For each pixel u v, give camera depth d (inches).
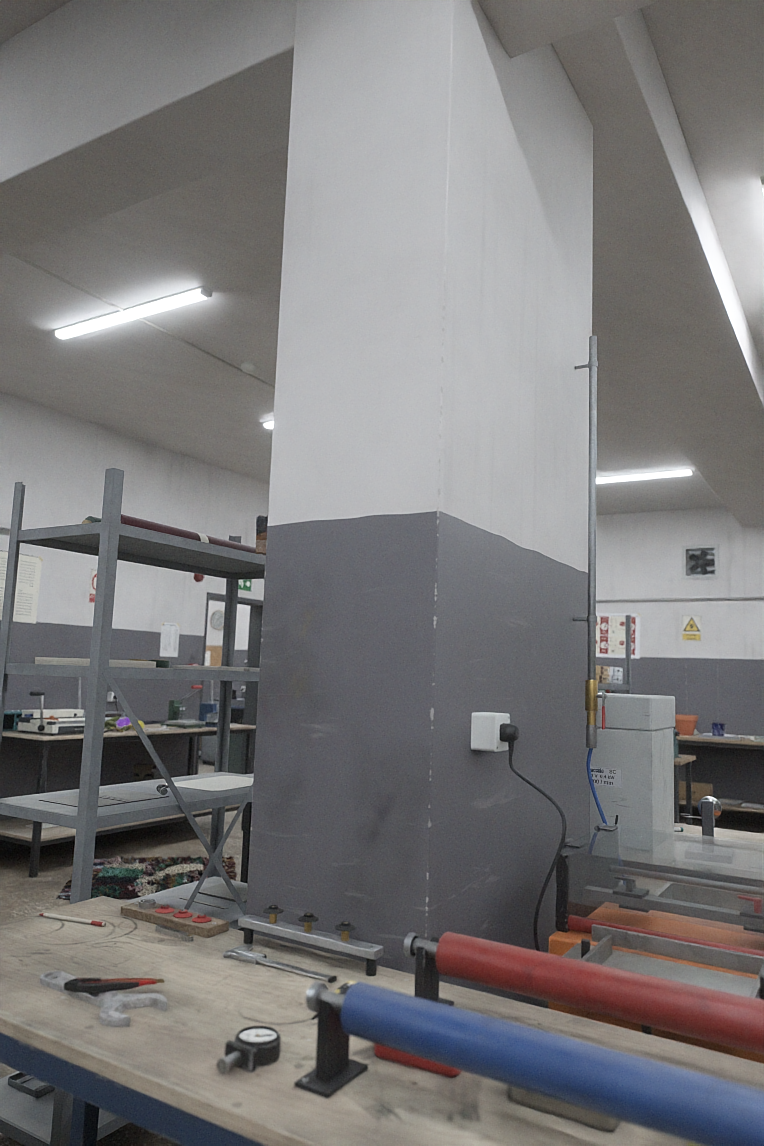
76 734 214.74
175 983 50.78
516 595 71.04
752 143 113.79
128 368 208.38
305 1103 37.19
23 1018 45.01
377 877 57.46
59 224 104.97
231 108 82.12
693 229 118.30
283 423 67.42
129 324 181.53
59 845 237.13
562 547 82.18
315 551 63.99
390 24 66.91
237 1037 41.27
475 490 64.33
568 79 89.37
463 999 49.89
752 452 228.95
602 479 300.85
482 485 65.54
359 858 58.41
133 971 52.52
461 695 60.88
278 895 61.65
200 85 79.60
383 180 65.20
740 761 326.50
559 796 78.85
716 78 101.88
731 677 332.21
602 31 82.96
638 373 173.82
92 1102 40.77
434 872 56.24
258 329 181.72
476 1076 40.29
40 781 203.05
